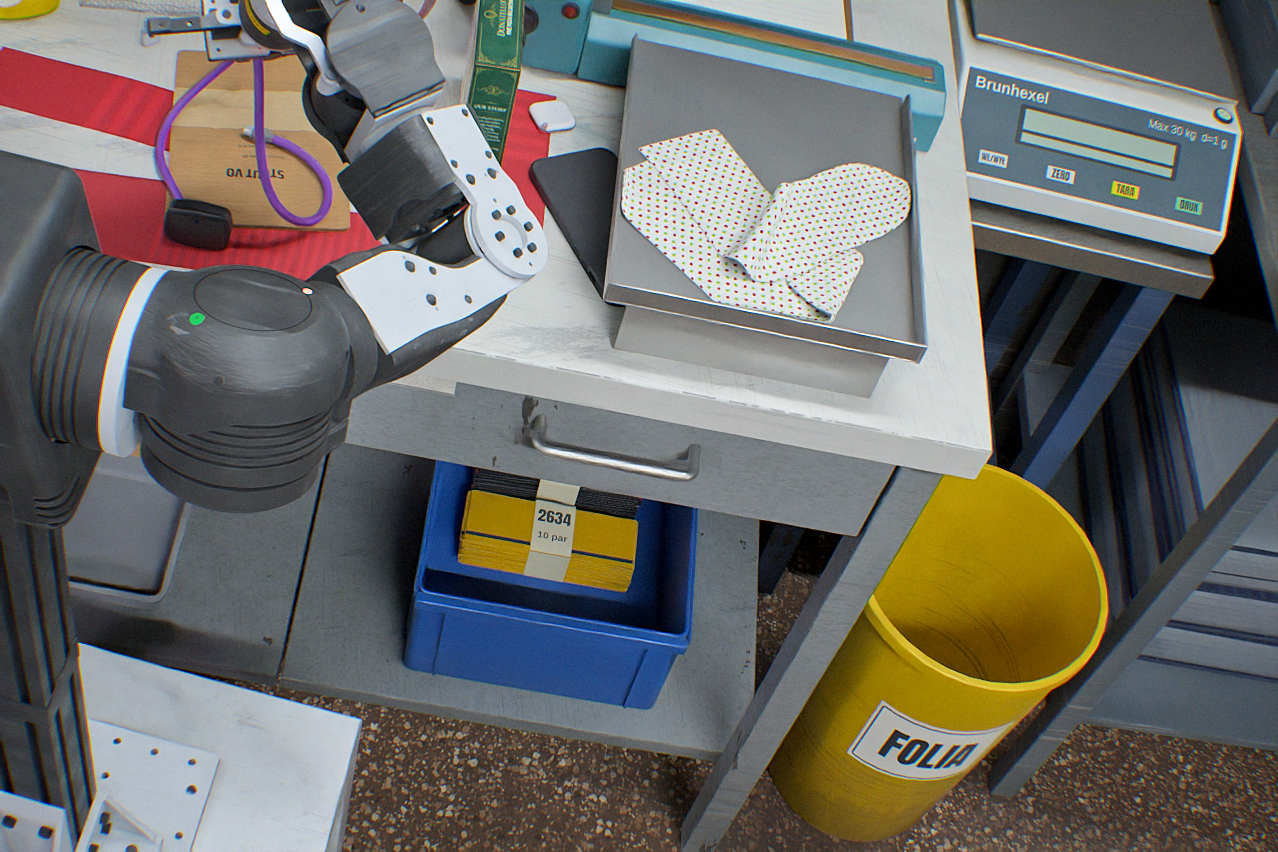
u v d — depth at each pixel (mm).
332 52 964
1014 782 2110
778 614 2250
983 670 2038
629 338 1286
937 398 1339
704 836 1961
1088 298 2210
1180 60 1700
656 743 1869
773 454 1377
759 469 1394
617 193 1288
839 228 1339
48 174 802
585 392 1293
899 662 1727
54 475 829
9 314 752
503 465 1413
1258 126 1741
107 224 1265
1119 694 2017
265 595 1876
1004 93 1647
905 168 1407
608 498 2007
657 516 2058
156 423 807
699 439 1368
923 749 1825
